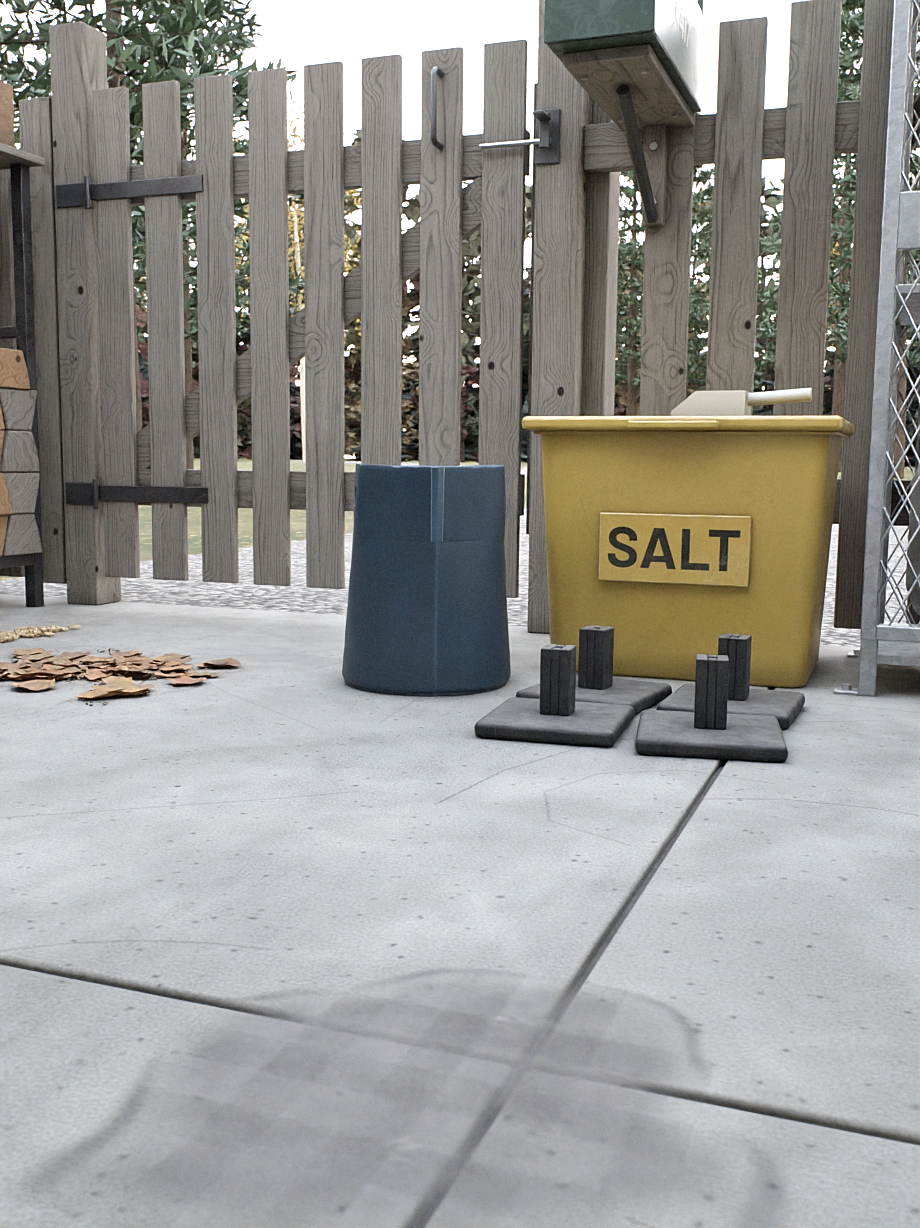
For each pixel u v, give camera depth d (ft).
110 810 3.921
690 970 2.731
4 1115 2.099
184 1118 2.096
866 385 7.192
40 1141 2.021
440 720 5.337
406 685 5.850
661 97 6.812
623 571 6.343
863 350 7.176
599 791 4.211
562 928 2.969
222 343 8.684
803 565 6.056
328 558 8.578
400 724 5.247
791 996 2.603
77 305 9.085
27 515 8.904
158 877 3.299
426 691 5.852
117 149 8.809
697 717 4.893
